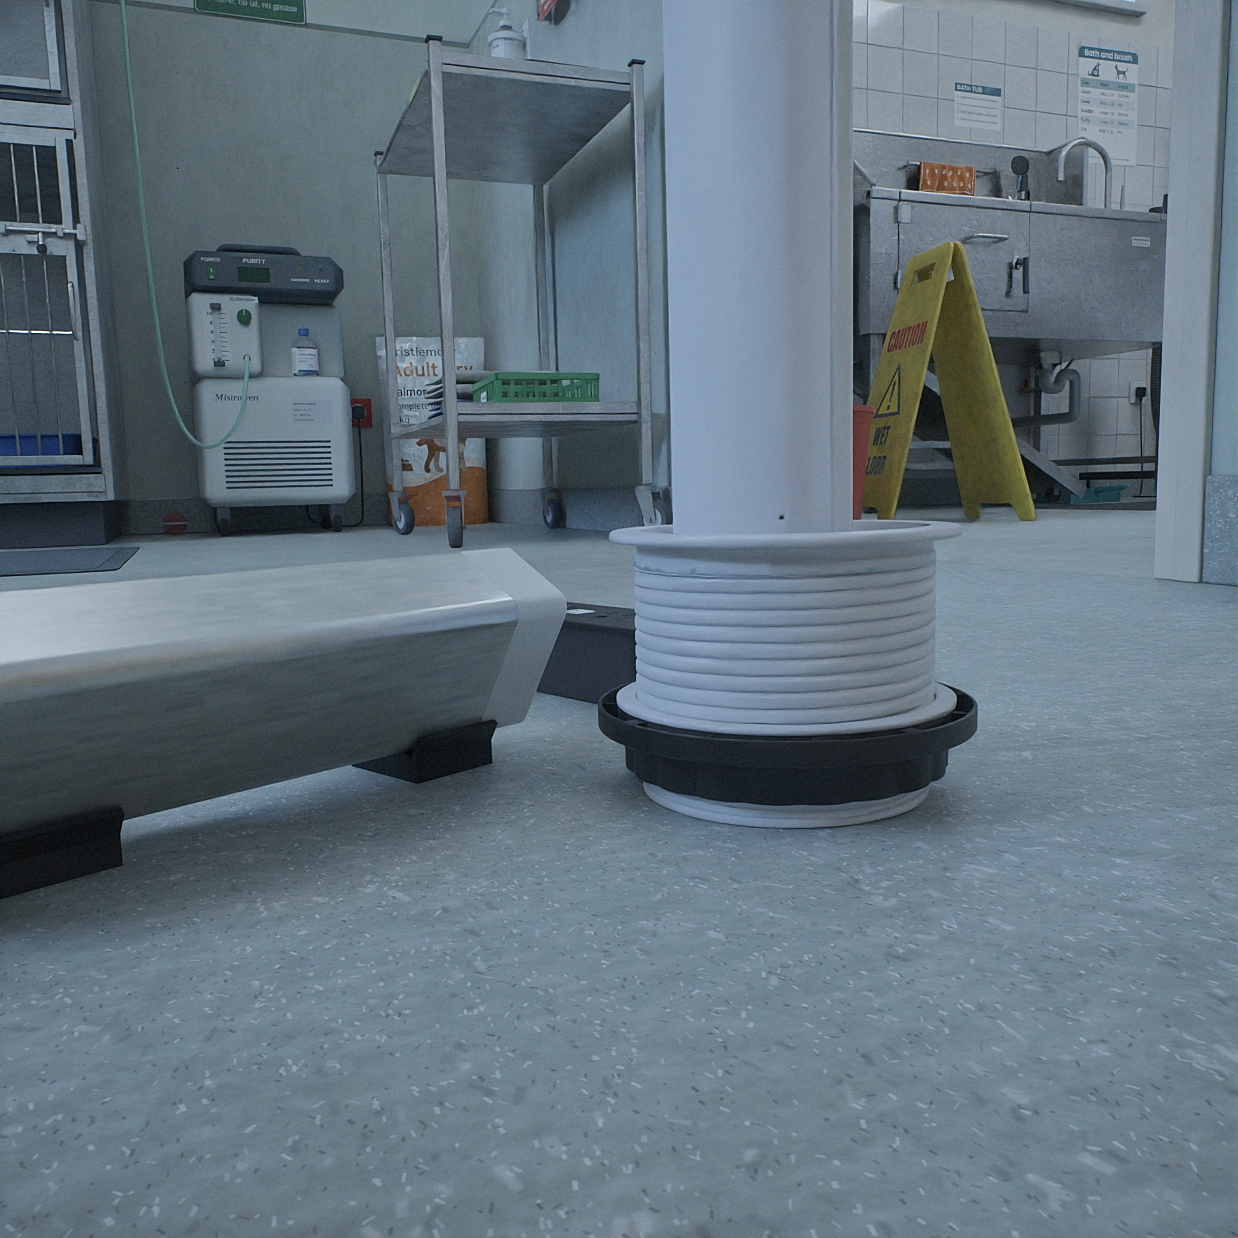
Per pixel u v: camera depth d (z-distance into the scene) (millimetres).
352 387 3202
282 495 2720
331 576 352
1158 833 313
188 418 3045
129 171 2923
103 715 283
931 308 2328
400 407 3075
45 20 2200
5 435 2492
